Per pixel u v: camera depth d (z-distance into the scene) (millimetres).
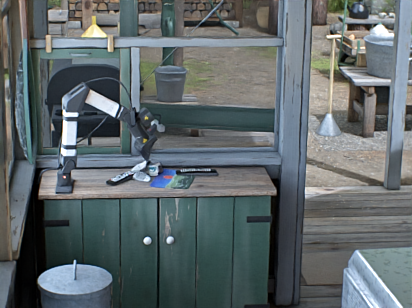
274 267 5033
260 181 4578
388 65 7926
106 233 4446
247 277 4572
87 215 4414
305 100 4739
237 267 4553
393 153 6718
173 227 4468
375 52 7960
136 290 4537
